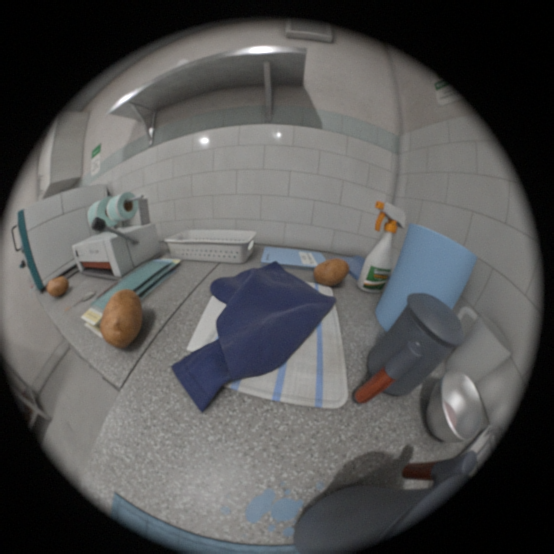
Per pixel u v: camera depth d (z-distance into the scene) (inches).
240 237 20.44
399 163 13.18
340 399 5.44
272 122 13.75
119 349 6.30
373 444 3.48
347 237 21.90
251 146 16.05
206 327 8.92
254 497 2.13
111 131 10.35
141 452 2.55
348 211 19.67
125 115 7.40
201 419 4.57
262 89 10.08
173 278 13.66
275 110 12.45
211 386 5.45
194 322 9.17
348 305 11.81
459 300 7.17
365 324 9.92
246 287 10.39
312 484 2.54
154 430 3.59
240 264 17.08
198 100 10.85
